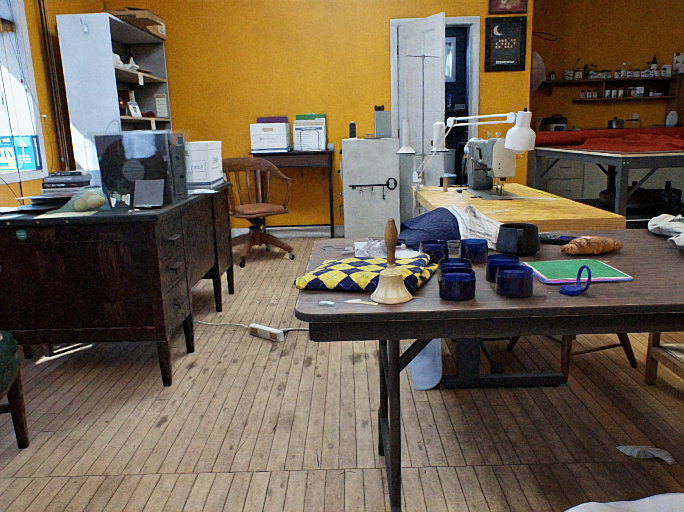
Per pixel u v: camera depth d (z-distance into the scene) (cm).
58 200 267.5
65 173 304.2
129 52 530.5
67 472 186.7
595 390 231.6
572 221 185.3
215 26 546.2
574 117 713.4
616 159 362.5
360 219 502.6
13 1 398.5
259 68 554.4
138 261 237.0
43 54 430.9
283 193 580.9
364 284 117.0
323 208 584.0
